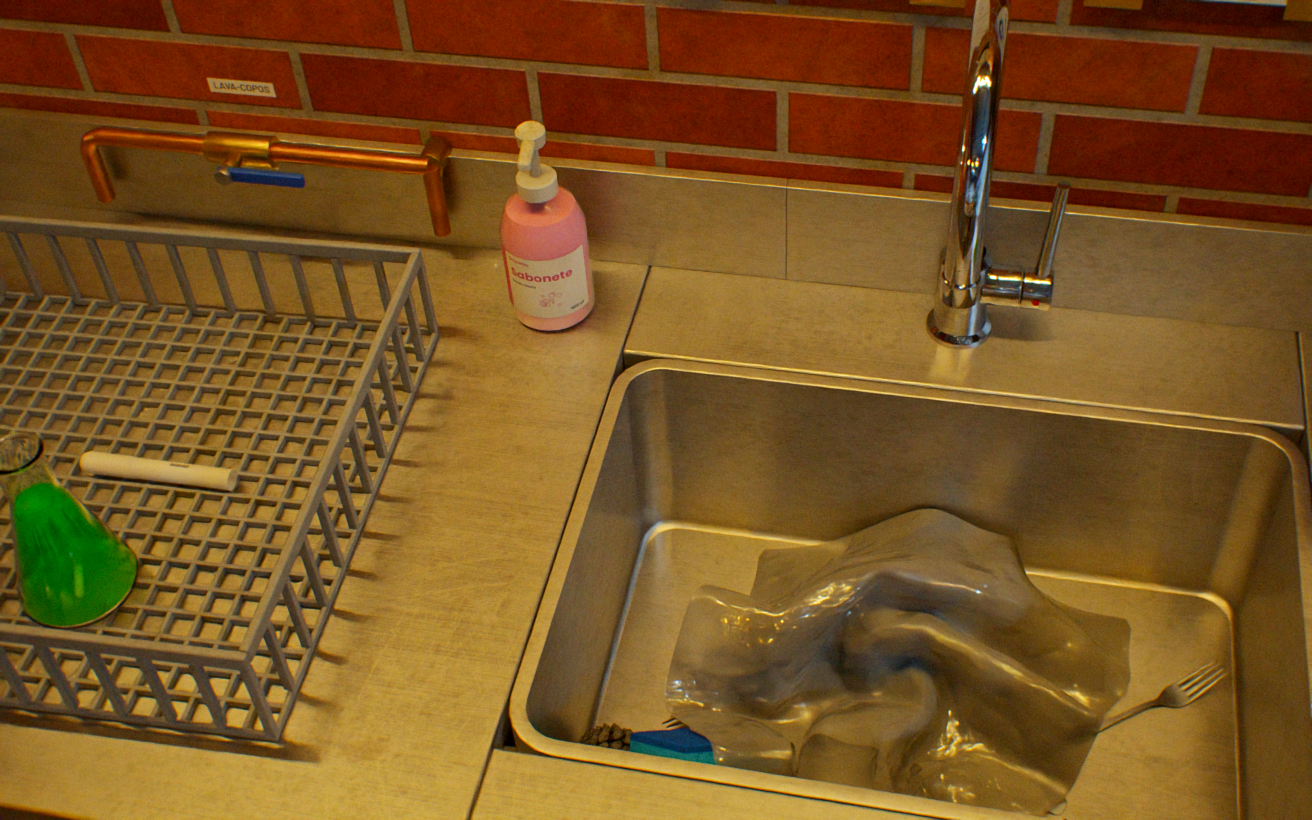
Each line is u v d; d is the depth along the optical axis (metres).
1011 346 1.291
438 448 1.243
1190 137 1.194
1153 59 1.154
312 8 1.277
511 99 1.301
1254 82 1.150
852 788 1.018
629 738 1.225
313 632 1.116
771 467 1.354
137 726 1.076
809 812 1.007
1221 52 1.139
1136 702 1.279
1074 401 1.246
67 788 1.045
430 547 1.173
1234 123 1.178
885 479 1.335
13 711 1.090
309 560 1.092
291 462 1.237
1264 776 1.158
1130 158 1.219
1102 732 1.261
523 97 1.297
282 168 1.390
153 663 1.103
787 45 1.210
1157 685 1.289
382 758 1.050
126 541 1.191
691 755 1.155
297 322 1.349
